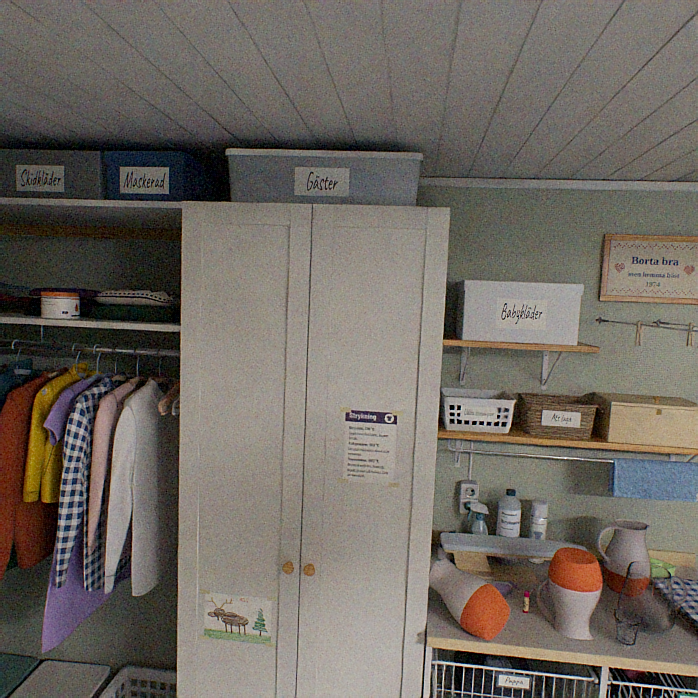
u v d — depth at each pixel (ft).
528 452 6.906
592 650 5.027
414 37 3.156
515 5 2.773
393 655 5.367
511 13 2.851
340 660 5.434
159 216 5.941
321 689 5.486
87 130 5.333
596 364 6.713
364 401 5.164
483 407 6.209
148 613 7.718
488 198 6.675
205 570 5.509
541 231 6.641
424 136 5.065
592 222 6.565
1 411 5.647
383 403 5.145
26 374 6.586
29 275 7.445
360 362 5.133
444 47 3.266
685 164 5.657
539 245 6.659
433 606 5.639
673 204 6.446
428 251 4.942
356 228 5.022
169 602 7.665
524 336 5.939
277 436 5.292
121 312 5.759
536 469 6.915
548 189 6.587
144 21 3.100
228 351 5.268
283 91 4.089
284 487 5.305
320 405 5.188
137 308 5.765
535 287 5.864
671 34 2.998
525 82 3.732
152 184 5.573
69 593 5.968
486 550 6.161
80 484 5.681
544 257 6.665
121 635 7.798
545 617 5.494
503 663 6.119
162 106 4.535
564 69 3.501
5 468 5.593
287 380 5.202
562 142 5.071
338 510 5.292
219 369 5.296
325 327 5.113
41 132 5.470
